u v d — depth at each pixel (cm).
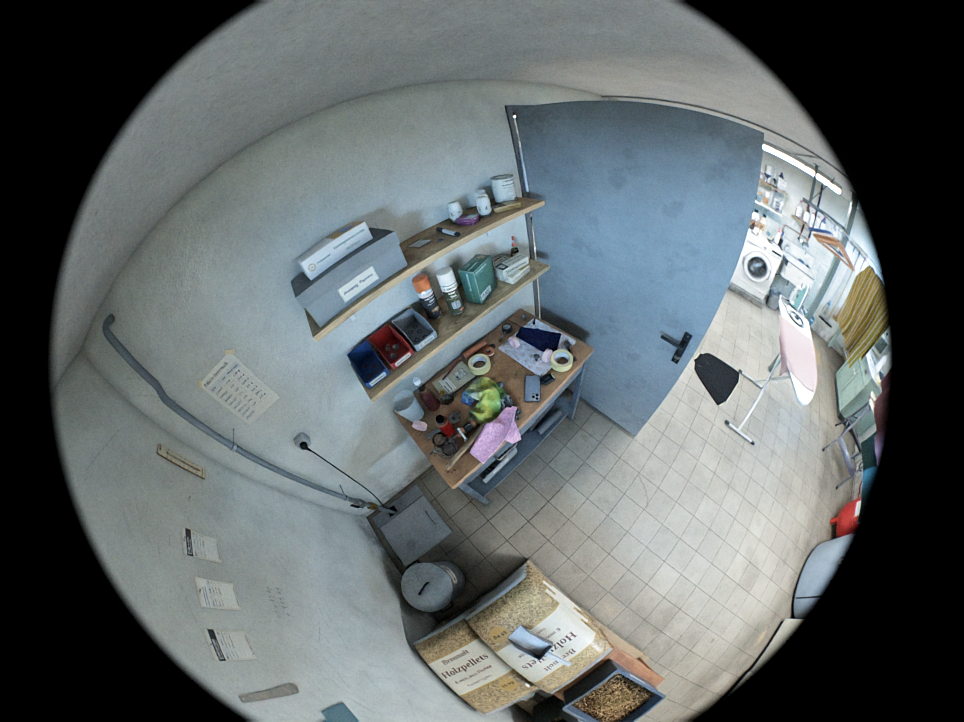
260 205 48.1
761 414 124.9
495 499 164.3
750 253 165.1
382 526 165.8
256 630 26.8
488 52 31.9
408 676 49.8
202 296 47.4
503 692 44.6
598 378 162.6
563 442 178.8
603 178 73.0
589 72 46.5
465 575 132.1
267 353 73.3
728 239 47.5
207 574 28.7
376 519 169.9
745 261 177.2
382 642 64.2
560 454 173.6
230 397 67.9
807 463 69.9
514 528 147.7
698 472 127.5
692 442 143.2
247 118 20.5
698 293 70.6
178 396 50.3
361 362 98.7
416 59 29.7
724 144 27.2
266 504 85.0
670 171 50.0
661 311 91.8
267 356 73.8
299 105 29.9
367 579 104.6
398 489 180.0
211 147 19.9
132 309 27.1
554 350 128.8
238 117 17.7
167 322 40.0
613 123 51.7
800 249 104.6
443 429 106.0
